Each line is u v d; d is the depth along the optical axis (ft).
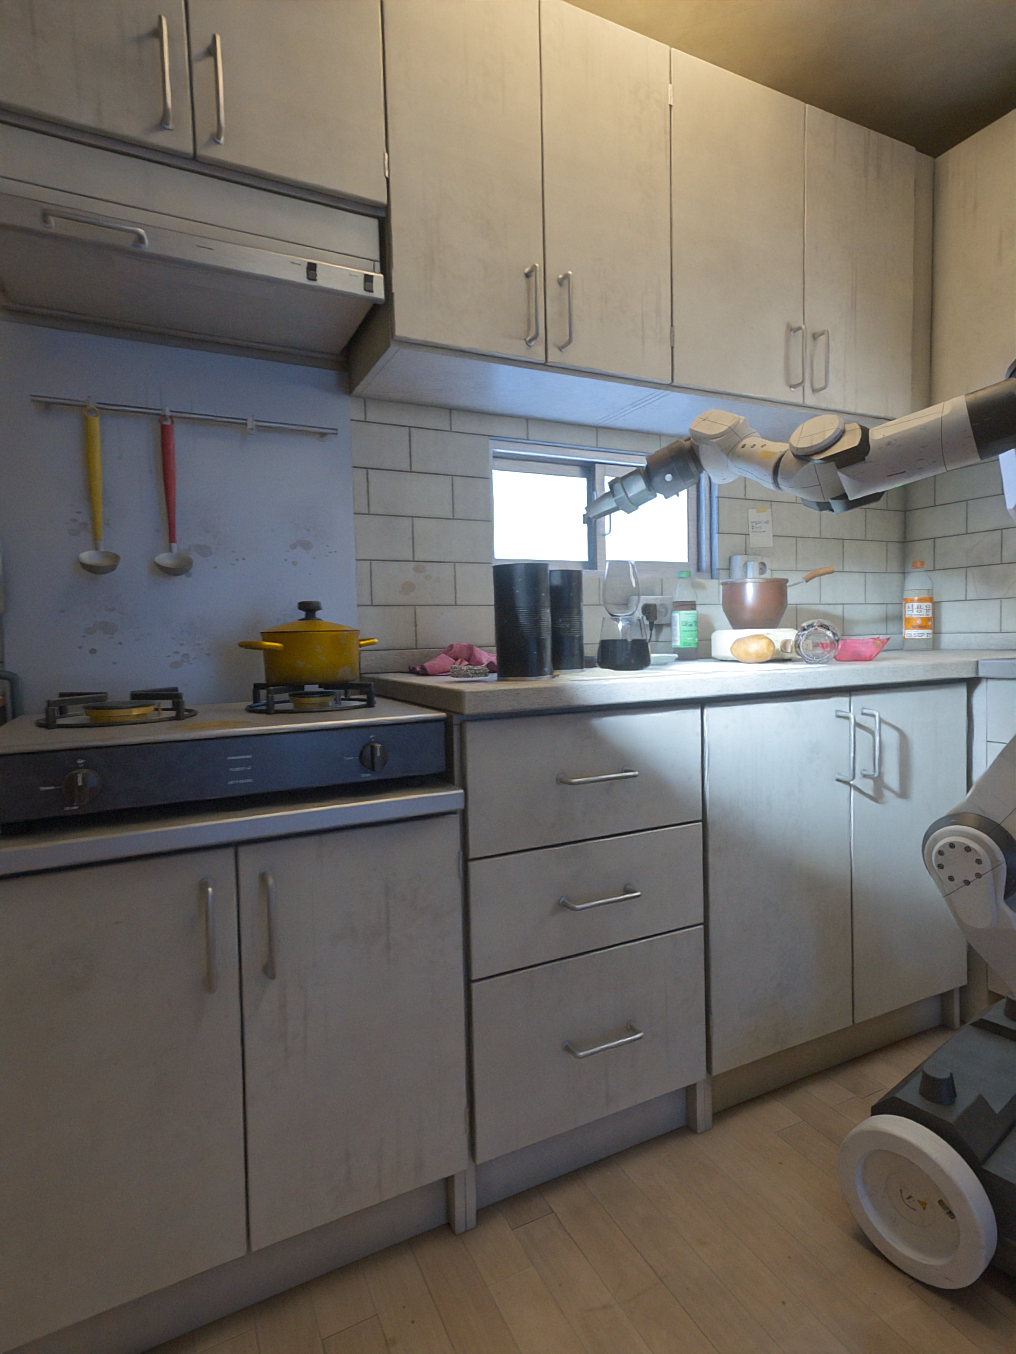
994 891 3.704
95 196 3.667
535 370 4.774
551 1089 3.929
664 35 5.652
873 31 5.691
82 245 3.628
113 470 4.564
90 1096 2.964
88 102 3.576
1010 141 5.904
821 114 5.727
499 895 3.754
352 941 3.418
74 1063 2.935
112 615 4.584
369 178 4.183
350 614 5.247
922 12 5.542
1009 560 6.978
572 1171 4.196
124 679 4.624
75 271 3.903
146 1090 3.053
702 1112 4.492
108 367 4.538
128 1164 3.033
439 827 3.595
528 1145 3.878
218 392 4.817
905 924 5.194
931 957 5.331
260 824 3.155
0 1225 2.848
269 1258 3.460
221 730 3.188
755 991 4.572
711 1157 4.286
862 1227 3.660
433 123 4.342
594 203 4.848
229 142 3.855
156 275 3.942
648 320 5.070
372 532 5.304
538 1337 3.239
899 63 6.016
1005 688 5.299
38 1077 2.883
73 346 4.454
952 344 6.346
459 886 3.652
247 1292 3.421
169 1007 3.080
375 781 3.833
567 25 4.718
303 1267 3.532
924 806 5.251
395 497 5.373
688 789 4.288
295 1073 3.321
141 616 4.655
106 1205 3.004
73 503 4.475
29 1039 2.865
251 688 4.962
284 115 3.972
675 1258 3.618
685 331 5.215
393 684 4.558
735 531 6.845
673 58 5.091
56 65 3.517
